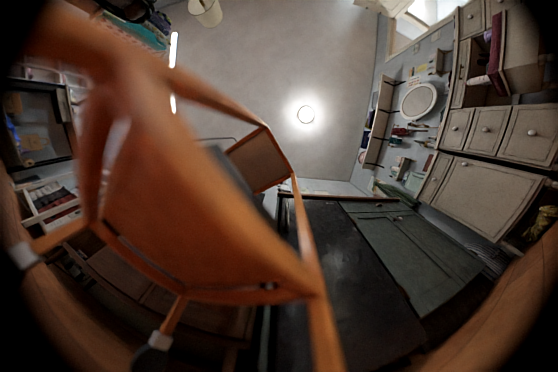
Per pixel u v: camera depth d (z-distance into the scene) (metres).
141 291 0.163
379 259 0.353
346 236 0.461
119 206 0.096
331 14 1.217
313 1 1.120
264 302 0.121
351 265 0.324
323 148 2.241
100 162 0.052
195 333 0.139
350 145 2.208
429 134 0.842
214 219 0.051
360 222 0.576
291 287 0.088
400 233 0.480
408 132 1.066
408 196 1.004
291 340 0.139
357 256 0.358
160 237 0.114
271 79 1.748
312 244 0.184
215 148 0.157
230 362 0.109
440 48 0.504
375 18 1.154
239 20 1.270
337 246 0.409
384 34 1.147
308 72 1.695
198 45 1.402
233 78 1.716
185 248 0.118
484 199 0.263
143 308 0.136
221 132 2.102
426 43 0.617
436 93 0.650
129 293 0.141
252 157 0.577
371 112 1.541
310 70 1.680
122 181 0.079
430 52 0.617
